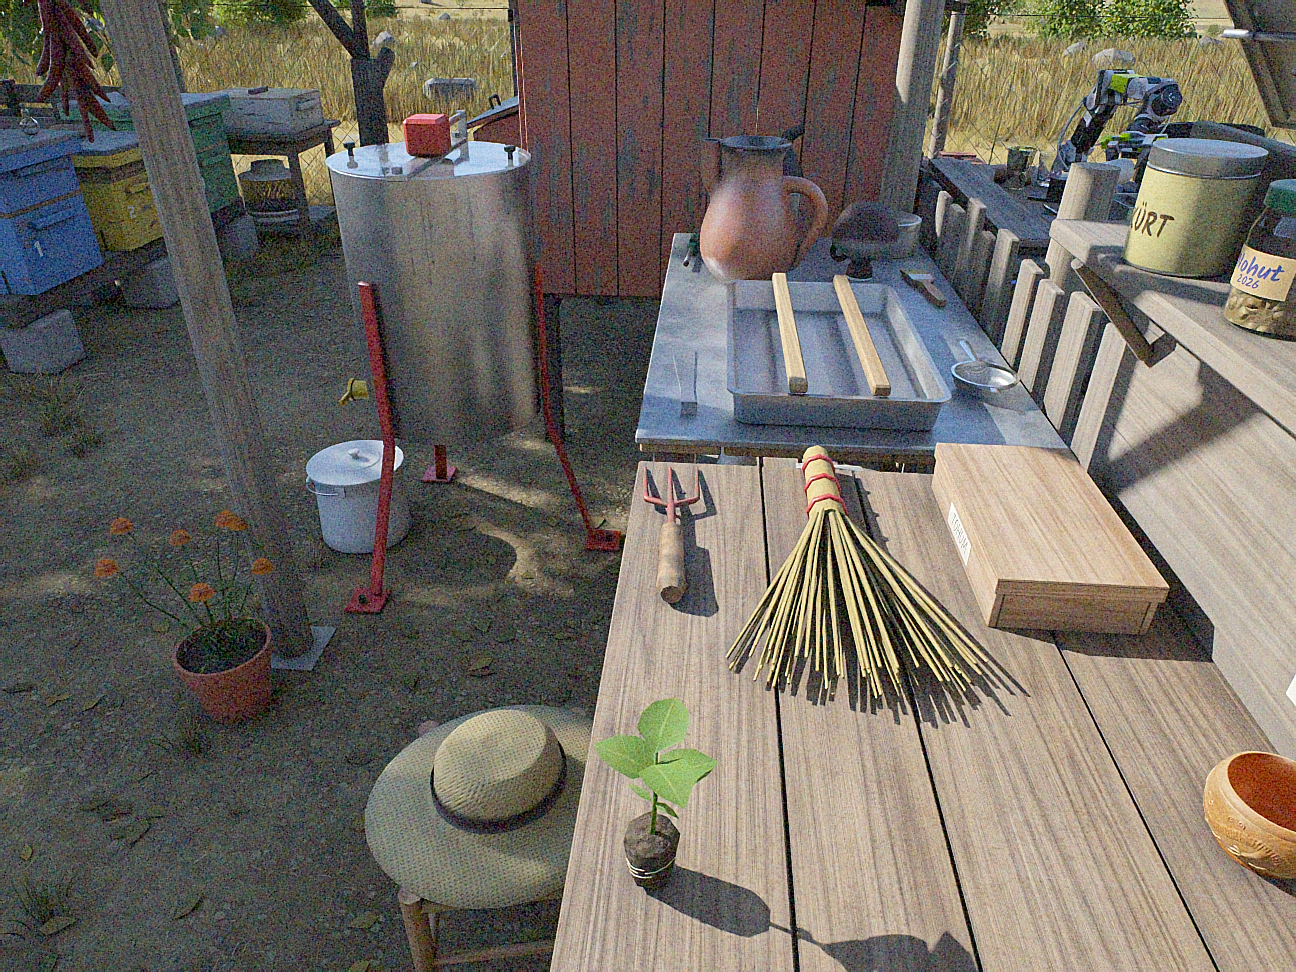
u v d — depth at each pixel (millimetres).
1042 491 954
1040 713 750
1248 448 768
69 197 3423
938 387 1260
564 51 2315
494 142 3207
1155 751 714
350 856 1562
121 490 2646
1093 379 1169
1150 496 931
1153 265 765
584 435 2986
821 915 587
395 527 2389
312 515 2535
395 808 1252
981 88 9919
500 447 2906
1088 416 1179
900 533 989
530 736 1244
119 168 3703
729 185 1731
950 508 989
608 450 2894
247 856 1561
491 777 1182
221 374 1650
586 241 2568
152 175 1470
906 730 732
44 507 2560
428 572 2300
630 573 919
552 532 2469
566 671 1972
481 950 1234
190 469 2761
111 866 1541
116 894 1495
